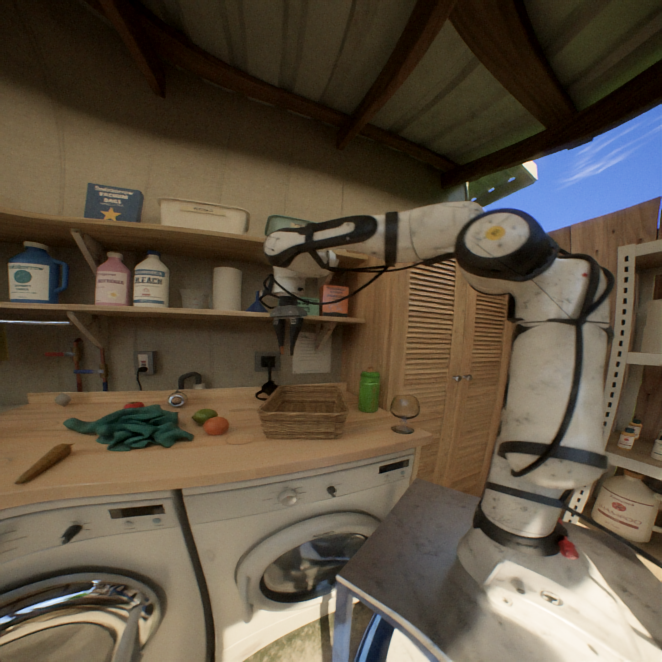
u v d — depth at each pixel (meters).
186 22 0.644
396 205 1.277
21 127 0.635
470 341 1.000
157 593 0.408
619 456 0.522
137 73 0.727
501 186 2.060
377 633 0.471
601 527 0.213
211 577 0.447
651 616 0.253
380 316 0.892
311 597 0.530
